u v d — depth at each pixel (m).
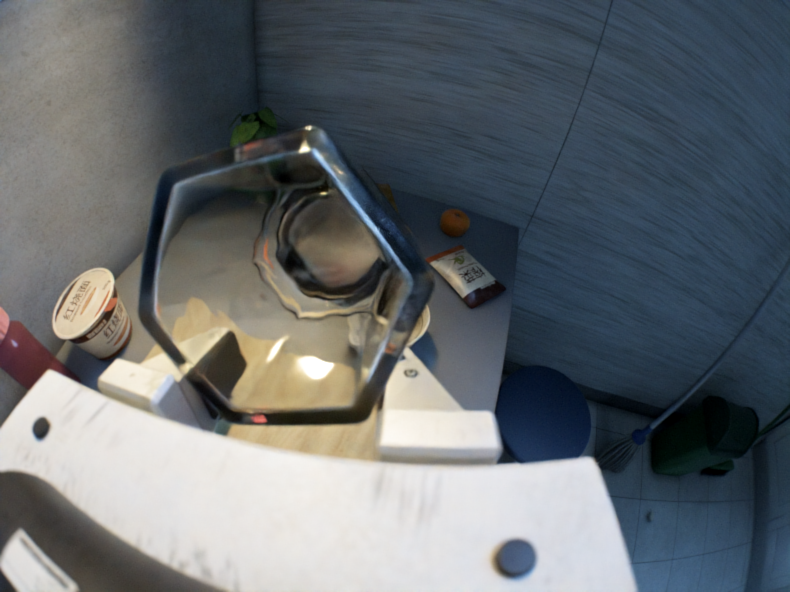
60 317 0.287
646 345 0.879
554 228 0.734
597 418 1.157
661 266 0.668
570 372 1.123
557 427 0.683
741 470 0.894
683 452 0.830
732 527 0.674
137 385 0.058
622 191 0.590
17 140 0.169
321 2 0.485
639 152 0.509
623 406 1.167
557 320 0.954
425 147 0.702
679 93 0.374
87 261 0.401
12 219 0.209
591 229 0.693
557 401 0.730
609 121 0.496
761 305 0.476
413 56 0.545
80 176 0.329
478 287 0.544
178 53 0.406
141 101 0.389
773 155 0.304
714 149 0.404
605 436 1.101
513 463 1.023
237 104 0.652
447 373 0.446
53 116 0.221
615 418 1.158
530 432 0.672
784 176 0.308
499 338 0.496
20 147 0.181
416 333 0.455
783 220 0.371
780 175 0.316
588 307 0.869
